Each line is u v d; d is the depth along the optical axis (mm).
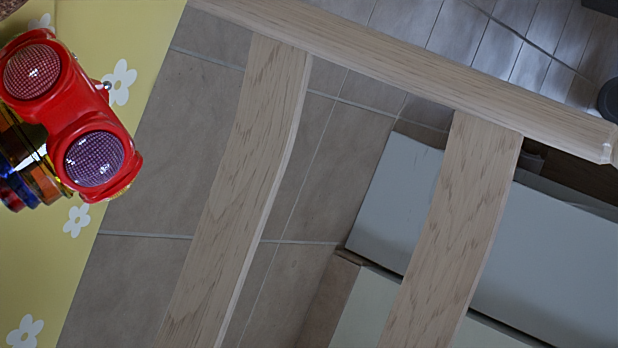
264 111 781
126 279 1869
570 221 2397
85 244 508
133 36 493
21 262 471
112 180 397
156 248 1921
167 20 511
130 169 414
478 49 2946
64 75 384
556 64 3596
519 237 2437
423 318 723
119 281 1852
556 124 686
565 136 683
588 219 2380
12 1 330
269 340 2427
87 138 382
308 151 2300
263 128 782
